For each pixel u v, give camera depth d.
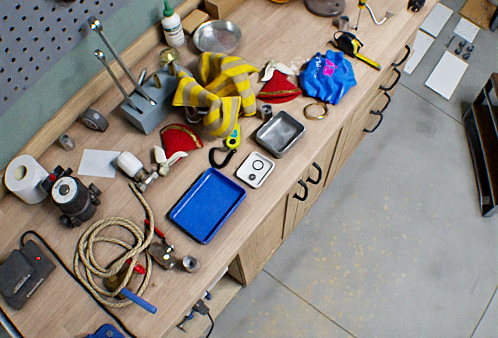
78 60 1.064
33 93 0.990
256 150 1.109
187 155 1.109
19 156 1.019
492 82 1.769
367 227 1.913
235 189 1.059
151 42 1.256
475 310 1.705
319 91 1.149
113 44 1.144
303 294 1.791
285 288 1.806
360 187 2.002
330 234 1.906
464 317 1.696
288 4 1.350
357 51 1.211
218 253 0.992
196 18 1.295
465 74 2.298
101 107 1.190
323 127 1.133
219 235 1.012
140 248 0.956
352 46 1.196
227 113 1.001
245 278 1.552
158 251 0.960
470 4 2.585
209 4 1.279
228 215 1.008
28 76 0.917
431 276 1.794
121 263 0.939
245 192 1.031
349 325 1.721
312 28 1.297
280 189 1.059
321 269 1.837
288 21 1.313
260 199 1.049
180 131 1.106
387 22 1.308
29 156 1.018
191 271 0.959
